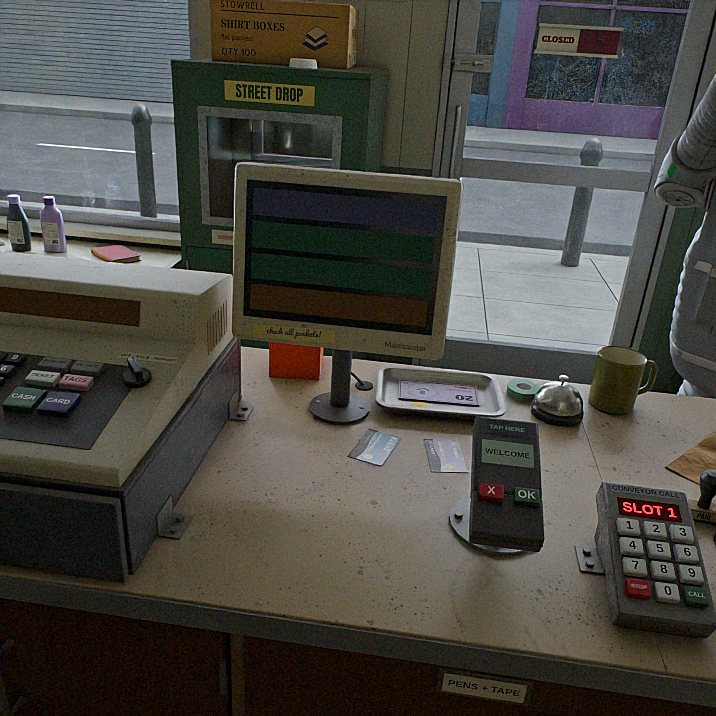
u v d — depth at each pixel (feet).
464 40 8.479
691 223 9.017
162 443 2.567
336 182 2.918
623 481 3.147
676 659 2.228
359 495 2.933
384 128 9.031
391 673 2.409
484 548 2.644
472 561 2.597
